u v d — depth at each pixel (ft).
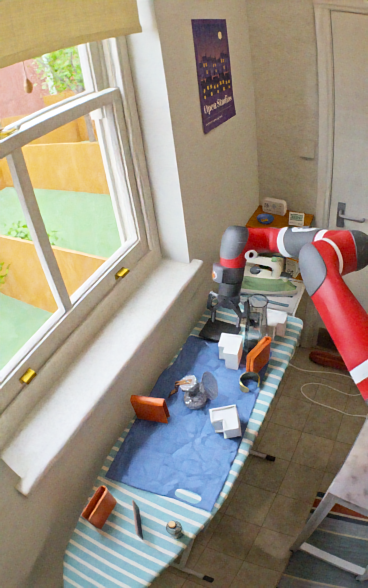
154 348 4.222
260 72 4.935
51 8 1.943
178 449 3.457
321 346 7.778
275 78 4.893
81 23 2.236
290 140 5.447
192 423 3.665
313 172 5.598
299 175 5.754
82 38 2.288
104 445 3.700
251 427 3.552
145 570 2.543
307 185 5.794
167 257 4.636
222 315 4.789
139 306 4.063
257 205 6.404
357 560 4.344
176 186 3.921
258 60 4.816
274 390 3.852
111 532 2.846
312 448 6.160
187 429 3.618
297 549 4.502
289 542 4.892
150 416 3.675
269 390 3.855
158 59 3.054
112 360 3.531
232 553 4.904
